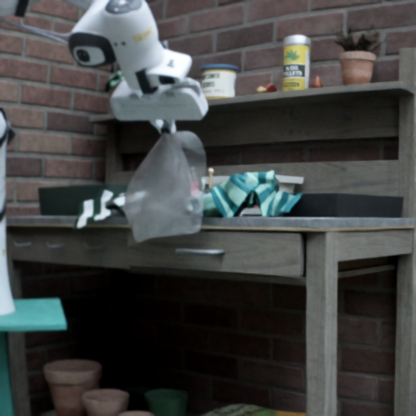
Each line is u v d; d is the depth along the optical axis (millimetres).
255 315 1931
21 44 1802
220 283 1983
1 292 1122
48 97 1930
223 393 2003
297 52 1700
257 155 1900
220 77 1805
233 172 1876
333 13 1769
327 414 1285
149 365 2144
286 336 1890
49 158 1958
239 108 1859
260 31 1879
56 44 1932
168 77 1171
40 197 1804
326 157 1800
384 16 1702
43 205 1802
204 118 1941
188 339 2053
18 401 1760
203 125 1944
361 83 1630
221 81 1807
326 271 1263
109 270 2130
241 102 1754
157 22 2066
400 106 1640
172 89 1225
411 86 1597
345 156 1775
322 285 1267
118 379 1954
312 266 1274
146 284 2125
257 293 1924
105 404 1662
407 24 1675
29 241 1688
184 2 2009
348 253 1348
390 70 1703
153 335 2124
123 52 1120
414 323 1668
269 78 1870
